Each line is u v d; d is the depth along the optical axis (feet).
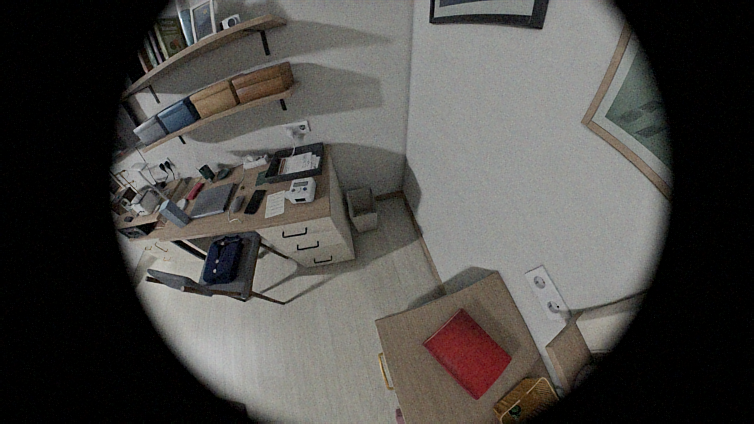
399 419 0.895
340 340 2.574
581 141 0.658
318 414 1.305
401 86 3.056
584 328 0.460
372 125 3.503
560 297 0.780
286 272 3.574
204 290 1.233
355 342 2.570
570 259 0.762
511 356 0.891
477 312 1.279
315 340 2.505
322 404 1.489
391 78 2.891
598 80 0.459
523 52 0.859
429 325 1.237
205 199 2.182
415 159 3.705
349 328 2.785
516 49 0.903
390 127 3.665
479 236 1.899
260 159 2.927
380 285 3.535
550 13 0.541
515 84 1.034
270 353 2.082
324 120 3.095
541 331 0.892
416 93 2.887
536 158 1.021
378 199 5.327
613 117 0.430
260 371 1.714
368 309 3.119
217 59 1.598
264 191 2.464
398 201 5.355
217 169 2.865
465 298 1.399
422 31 2.064
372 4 1.889
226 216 2.065
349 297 3.297
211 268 1.931
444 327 1.148
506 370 0.802
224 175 2.660
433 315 1.305
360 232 4.548
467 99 1.655
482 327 1.162
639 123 0.304
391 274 3.734
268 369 1.802
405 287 3.500
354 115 3.222
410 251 4.169
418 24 2.095
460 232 2.352
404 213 5.030
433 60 2.058
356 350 2.444
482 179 1.713
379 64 2.646
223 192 2.335
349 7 1.843
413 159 3.834
